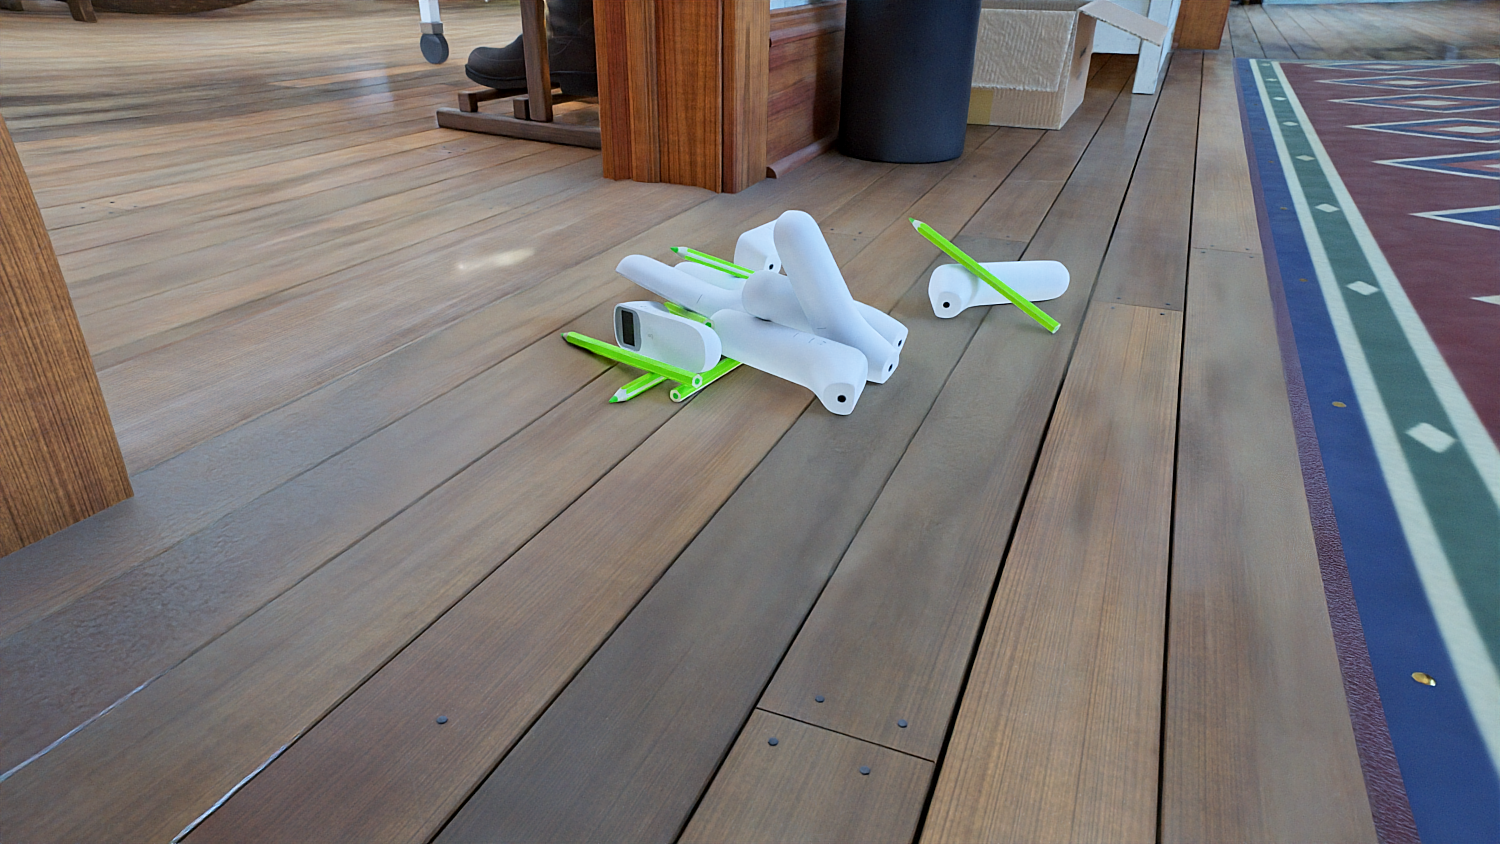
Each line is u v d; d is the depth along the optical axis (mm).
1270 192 1335
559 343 811
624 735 413
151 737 411
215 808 380
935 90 1466
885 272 1011
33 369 517
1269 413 717
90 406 546
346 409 689
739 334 739
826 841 368
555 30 1617
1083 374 776
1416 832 377
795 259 699
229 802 381
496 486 597
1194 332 866
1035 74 1702
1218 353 822
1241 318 900
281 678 442
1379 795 396
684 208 1230
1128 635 482
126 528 549
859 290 956
